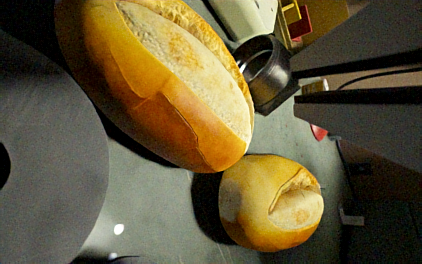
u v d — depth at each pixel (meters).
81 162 0.074
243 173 0.169
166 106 0.107
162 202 0.150
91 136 0.077
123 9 0.096
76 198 0.071
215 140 0.127
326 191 0.409
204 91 0.115
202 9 0.219
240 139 0.139
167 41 0.101
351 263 0.372
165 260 0.145
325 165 0.430
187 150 0.125
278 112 0.312
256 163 0.178
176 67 0.105
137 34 0.099
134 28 0.098
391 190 0.530
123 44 0.096
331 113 0.051
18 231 0.061
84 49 0.096
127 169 0.136
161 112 0.108
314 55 0.052
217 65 0.119
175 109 0.109
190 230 0.164
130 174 0.137
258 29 0.227
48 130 0.068
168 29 0.102
